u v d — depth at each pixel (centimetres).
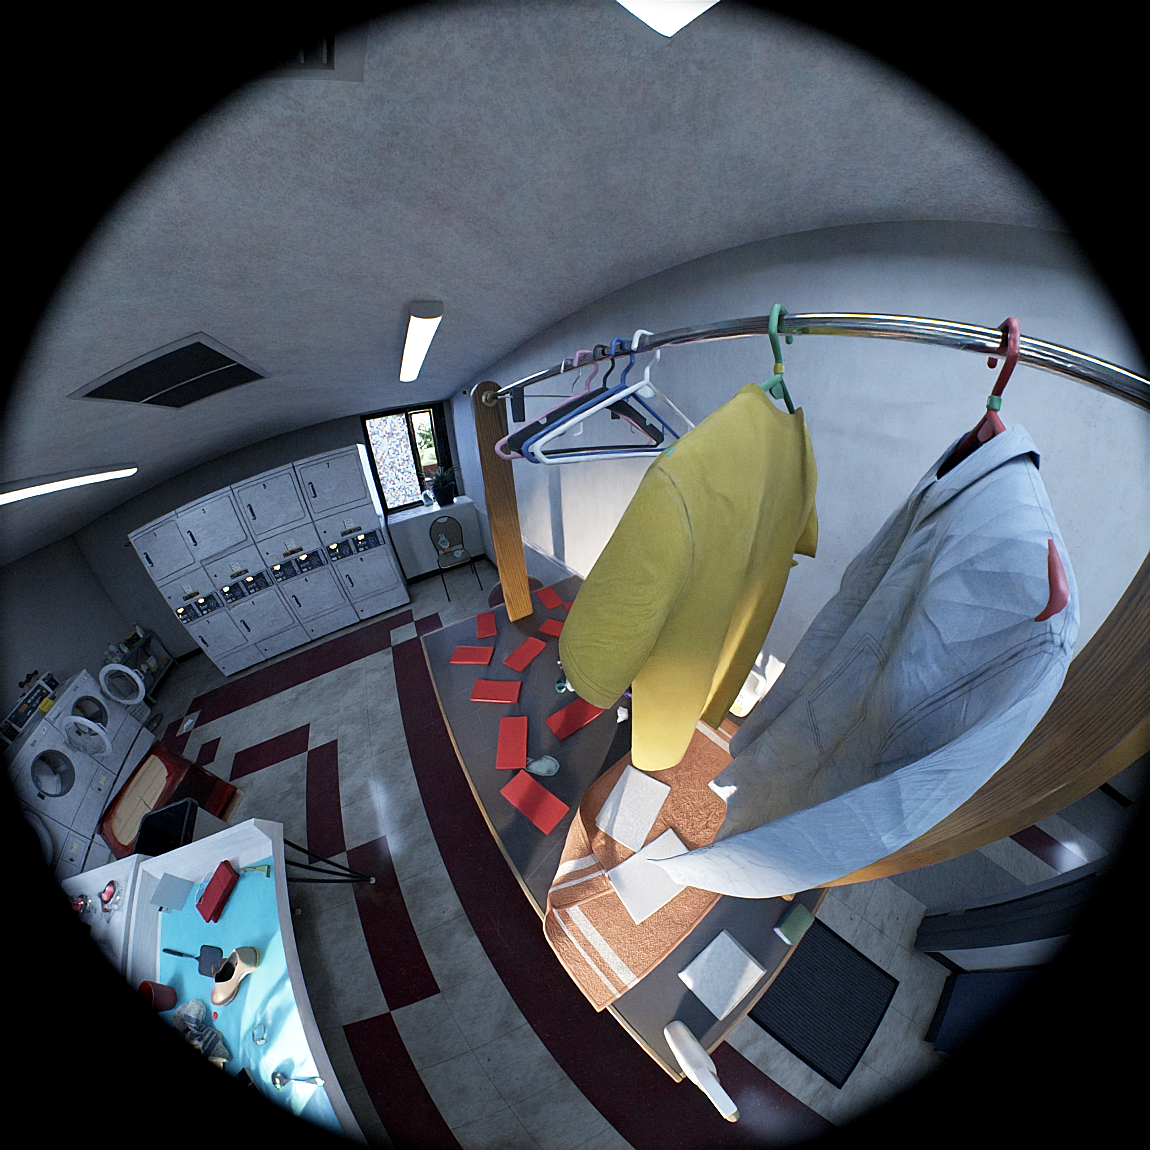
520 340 132.7
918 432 31.8
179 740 95.8
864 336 13.2
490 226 36.5
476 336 115.7
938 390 24.5
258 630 187.4
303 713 164.1
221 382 51.2
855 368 37.1
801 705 27.3
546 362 128.6
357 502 225.2
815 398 48.2
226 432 110.0
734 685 51.7
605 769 75.9
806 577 67.7
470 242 41.3
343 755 141.9
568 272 63.2
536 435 35.6
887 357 30.2
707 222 33.6
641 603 21.3
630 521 20.0
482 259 50.3
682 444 18.5
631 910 40.6
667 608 22.5
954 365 19.3
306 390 115.2
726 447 18.9
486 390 84.3
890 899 46.3
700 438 18.5
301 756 132.1
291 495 178.8
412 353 104.9
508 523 115.3
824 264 28.6
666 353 75.8
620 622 22.1
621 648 22.6
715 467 18.8
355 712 175.0
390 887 79.8
